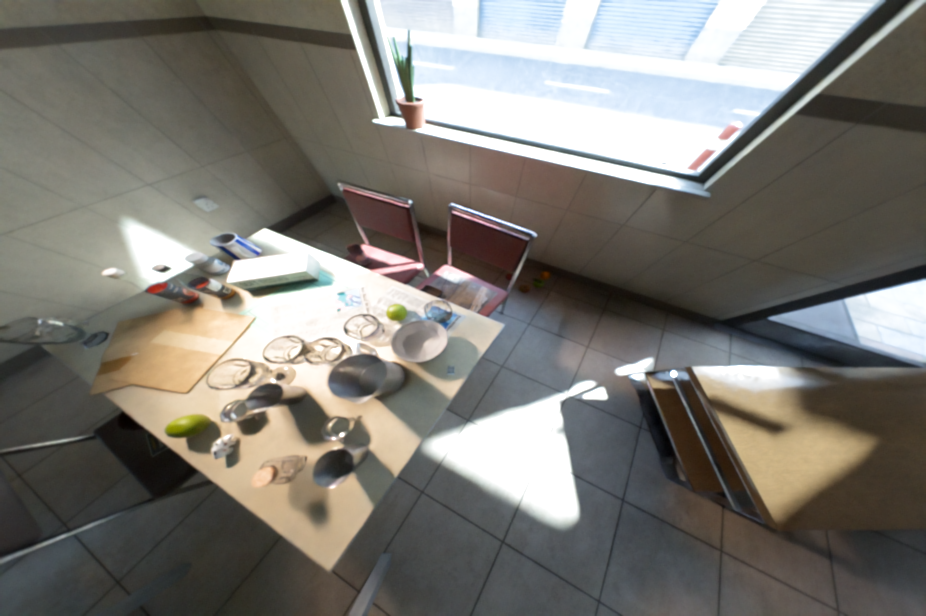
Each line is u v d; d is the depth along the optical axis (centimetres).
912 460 77.5
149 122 115.3
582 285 170.6
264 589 84.3
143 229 132.9
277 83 129.3
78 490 98.5
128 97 107.2
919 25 47.5
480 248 96.3
